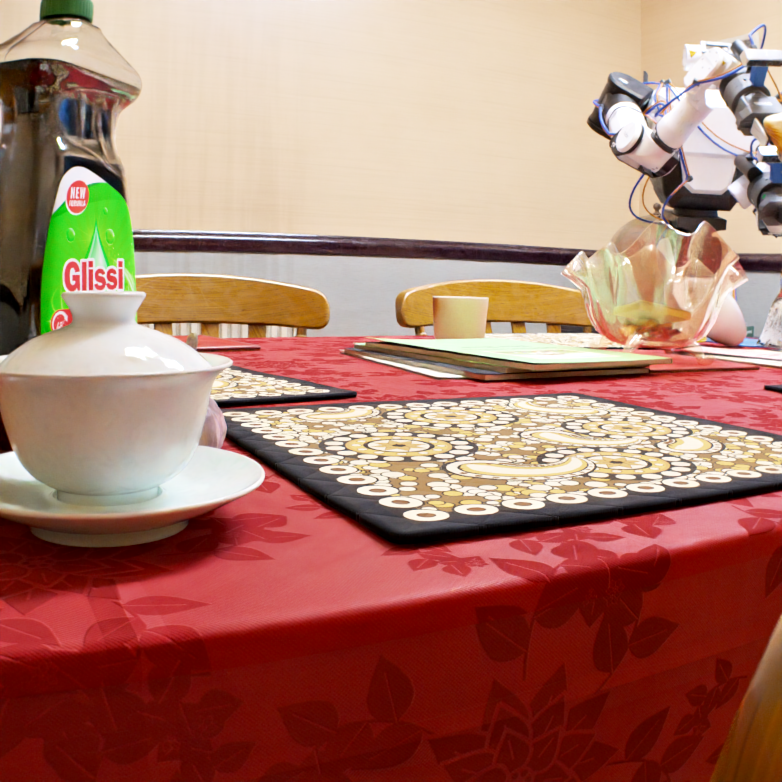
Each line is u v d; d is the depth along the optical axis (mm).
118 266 484
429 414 592
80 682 211
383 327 3102
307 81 2851
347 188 2971
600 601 295
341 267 2997
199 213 2738
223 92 2721
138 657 218
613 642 301
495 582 274
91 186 452
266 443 471
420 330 1581
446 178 3150
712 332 1391
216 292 1429
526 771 290
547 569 286
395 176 3052
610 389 788
